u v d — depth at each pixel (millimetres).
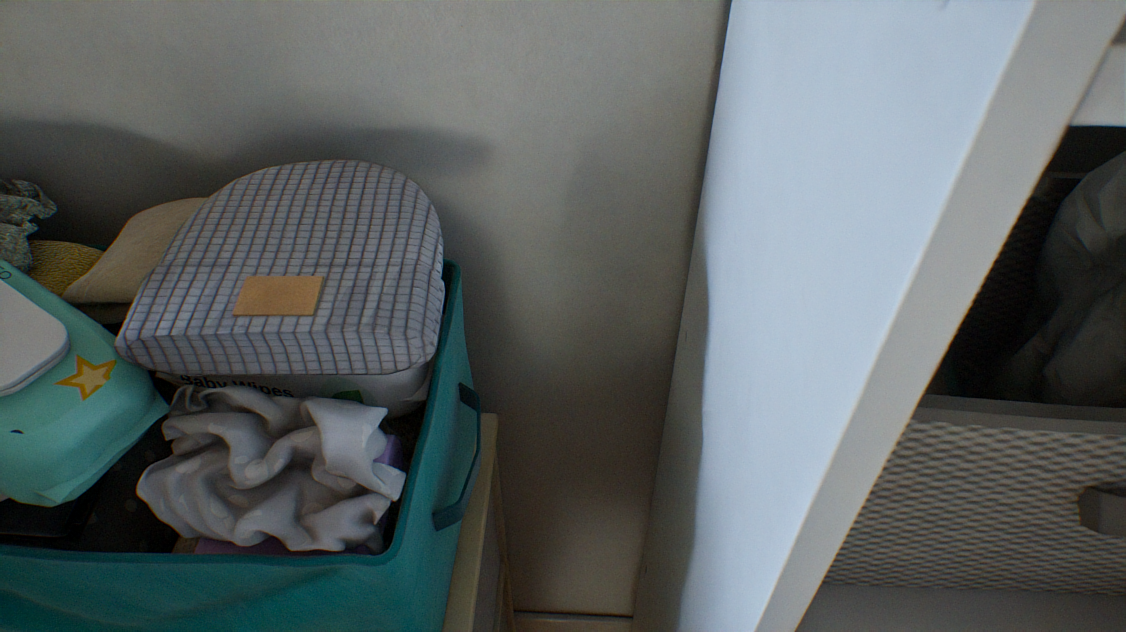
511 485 944
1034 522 412
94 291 539
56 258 610
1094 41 139
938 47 171
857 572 463
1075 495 390
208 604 544
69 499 470
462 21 525
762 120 353
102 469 483
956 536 428
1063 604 469
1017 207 166
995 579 463
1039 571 453
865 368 208
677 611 589
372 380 568
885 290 196
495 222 649
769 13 348
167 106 584
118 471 619
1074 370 413
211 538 523
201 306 464
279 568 495
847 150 230
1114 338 401
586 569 1093
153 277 481
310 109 580
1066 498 393
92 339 491
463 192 628
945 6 168
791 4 307
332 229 511
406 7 520
